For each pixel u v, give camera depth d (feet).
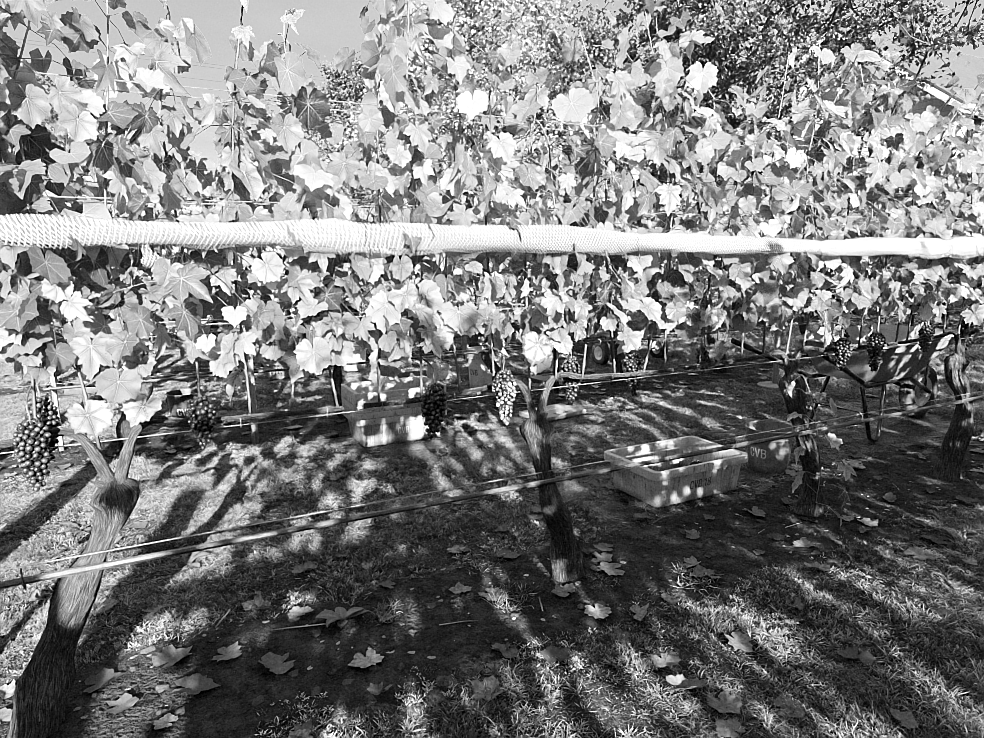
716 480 10.322
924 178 8.451
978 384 18.065
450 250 5.798
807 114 7.631
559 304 6.077
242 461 12.384
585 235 5.995
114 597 7.493
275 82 5.300
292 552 8.562
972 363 20.914
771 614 6.923
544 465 7.020
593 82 7.073
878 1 44.967
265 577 7.919
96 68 4.658
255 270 5.104
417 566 8.072
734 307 7.984
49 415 5.242
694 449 11.451
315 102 5.408
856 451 12.539
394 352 5.915
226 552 8.570
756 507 9.574
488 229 5.584
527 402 6.989
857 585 7.493
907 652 6.237
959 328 10.549
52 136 5.136
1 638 6.676
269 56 5.200
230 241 4.840
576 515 9.543
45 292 4.454
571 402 7.586
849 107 8.299
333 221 5.064
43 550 8.645
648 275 7.156
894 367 13.111
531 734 5.205
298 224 4.965
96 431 4.991
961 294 9.652
